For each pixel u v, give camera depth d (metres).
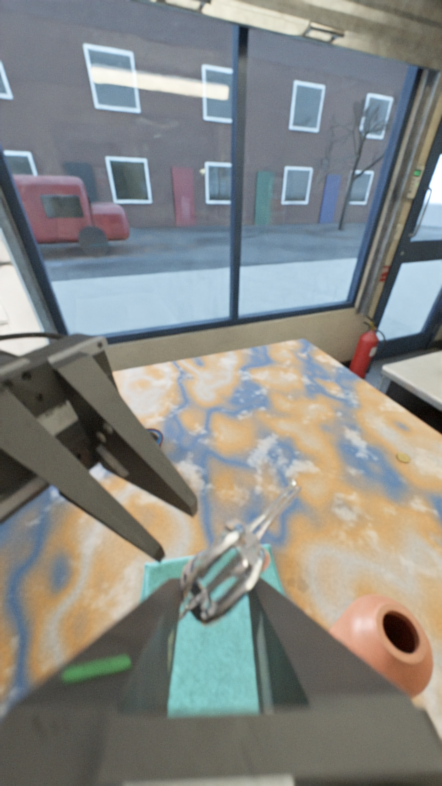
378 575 0.415
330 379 0.848
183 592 0.098
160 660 0.083
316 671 0.056
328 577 0.411
